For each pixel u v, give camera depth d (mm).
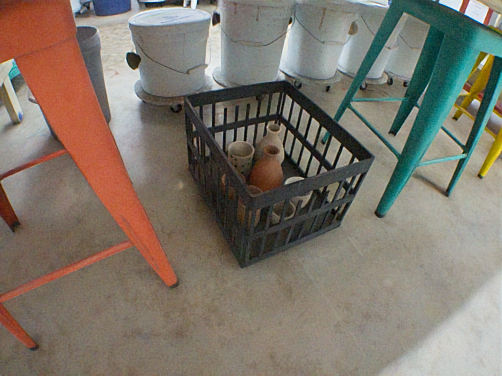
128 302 618
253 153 839
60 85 268
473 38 480
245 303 653
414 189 984
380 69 1382
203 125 634
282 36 1041
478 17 3354
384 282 722
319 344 603
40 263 642
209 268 703
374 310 667
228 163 558
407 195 958
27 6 192
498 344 607
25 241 675
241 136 1065
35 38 217
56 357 504
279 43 1055
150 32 830
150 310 614
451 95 587
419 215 900
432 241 831
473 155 1223
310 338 611
